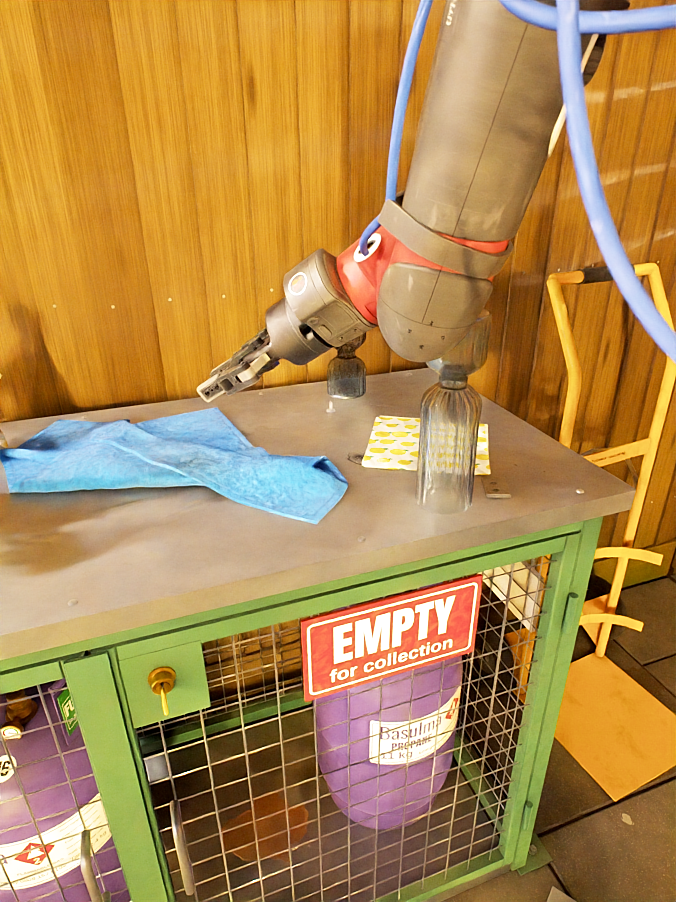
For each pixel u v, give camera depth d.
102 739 0.688
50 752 0.933
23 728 0.944
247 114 1.035
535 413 1.556
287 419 1.029
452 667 1.124
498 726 1.532
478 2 0.320
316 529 0.720
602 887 1.192
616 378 1.613
